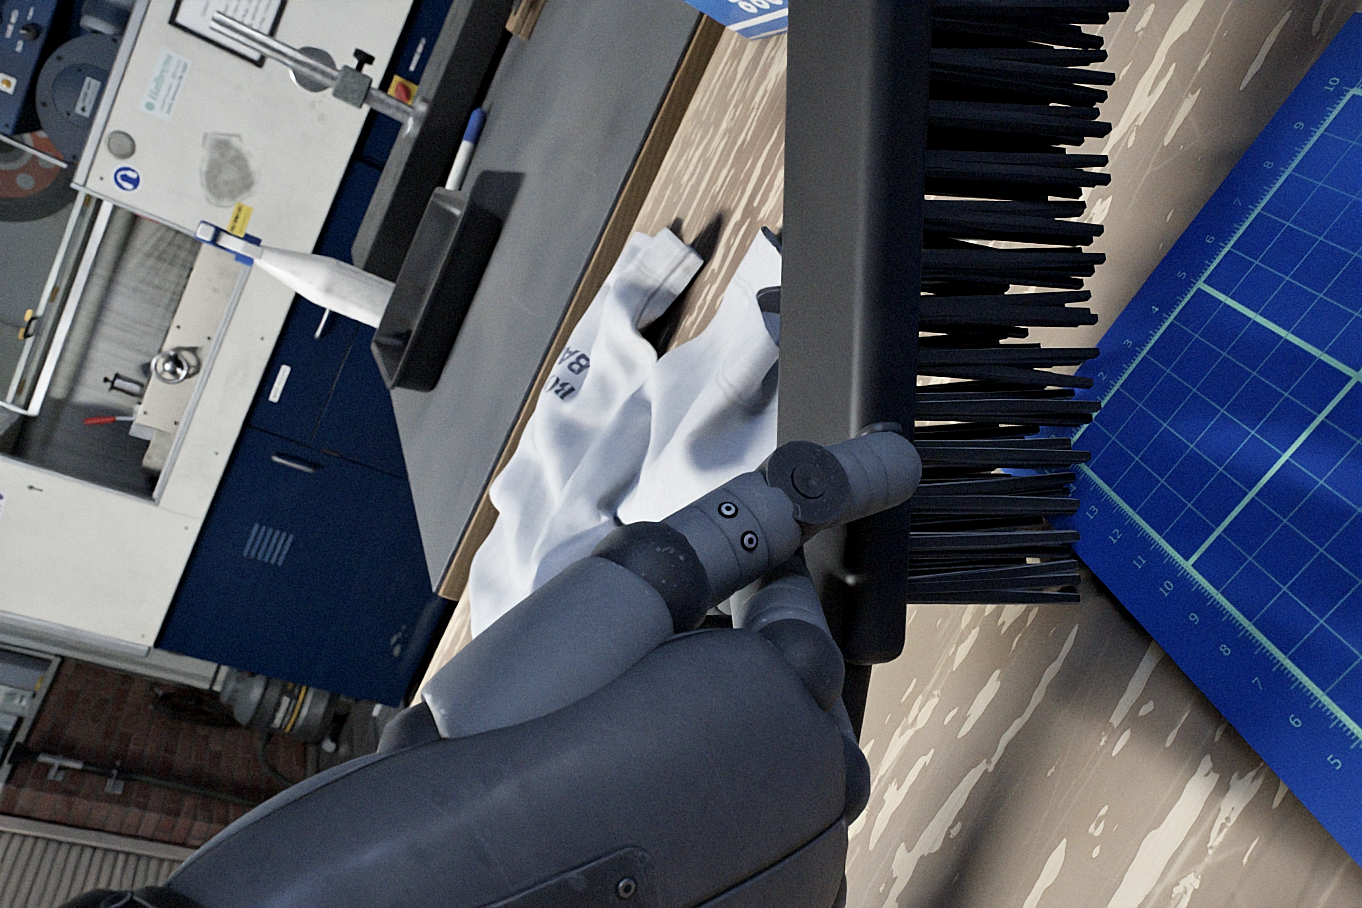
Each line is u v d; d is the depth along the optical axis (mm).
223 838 135
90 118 2822
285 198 2833
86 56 2775
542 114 986
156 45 2627
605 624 158
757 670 159
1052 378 238
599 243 686
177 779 4322
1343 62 232
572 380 568
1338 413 205
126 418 3150
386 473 3212
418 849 131
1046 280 239
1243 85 260
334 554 3247
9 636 4619
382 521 3256
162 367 3023
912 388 221
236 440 3067
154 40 2622
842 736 175
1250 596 208
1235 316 234
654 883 142
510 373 756
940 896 256
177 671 4938
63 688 4533
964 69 221
